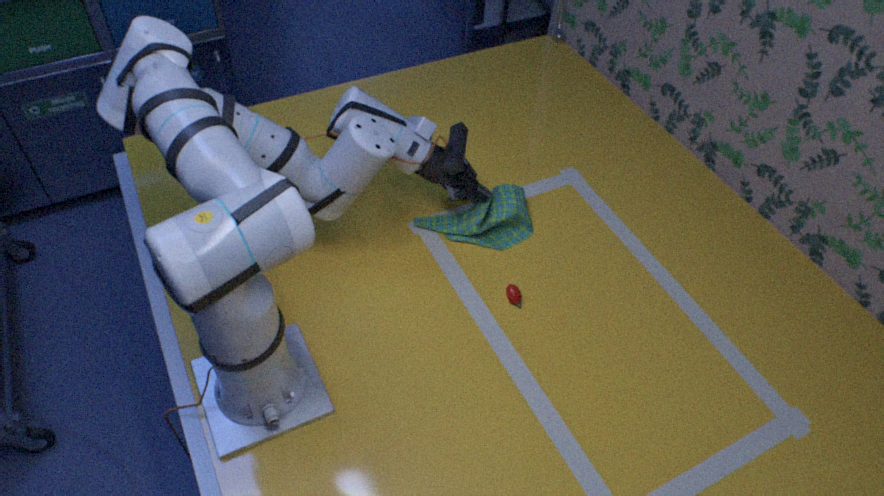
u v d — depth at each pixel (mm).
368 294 1290
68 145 2270
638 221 1462
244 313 887
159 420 1912
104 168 2400
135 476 1795
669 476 1064
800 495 1050
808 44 1247
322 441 1080
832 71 1220
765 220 1484
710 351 1234
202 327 898
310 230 868
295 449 1068
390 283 1311
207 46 2252
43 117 2158
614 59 1788
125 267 2294
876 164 1200
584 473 1062
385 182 1511
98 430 1881
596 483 1051
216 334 901
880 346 1259
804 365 1222
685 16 1507
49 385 1969
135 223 1394
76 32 2019
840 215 1305
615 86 1821
